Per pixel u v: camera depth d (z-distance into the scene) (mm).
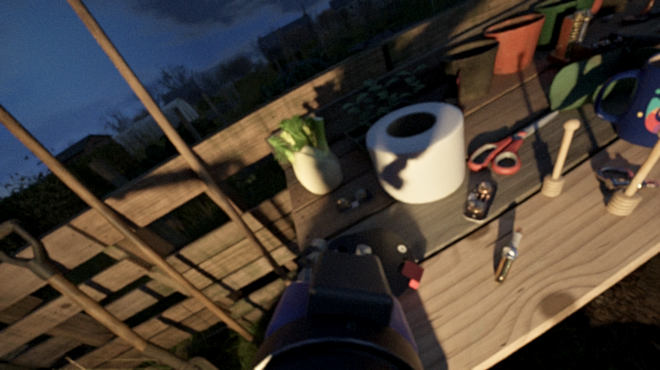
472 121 447
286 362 59
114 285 719
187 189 635
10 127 448
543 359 640
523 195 277
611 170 248
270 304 1065
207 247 767
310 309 71
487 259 238
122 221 594
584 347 610
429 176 298
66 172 512
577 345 621
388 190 367
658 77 214
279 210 786
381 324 71
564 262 205
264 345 70
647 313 611
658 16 462
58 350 916
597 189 242
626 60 337
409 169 296
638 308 628
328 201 437
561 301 184
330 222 389
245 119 591
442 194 323
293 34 37109
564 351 633
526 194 277
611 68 345
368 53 604
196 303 897
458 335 196
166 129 533
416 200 336
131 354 935
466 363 179
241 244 810
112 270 687
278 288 1018
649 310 615
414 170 295
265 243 846
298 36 36671
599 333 628
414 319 222
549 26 514
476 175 334
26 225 4481
